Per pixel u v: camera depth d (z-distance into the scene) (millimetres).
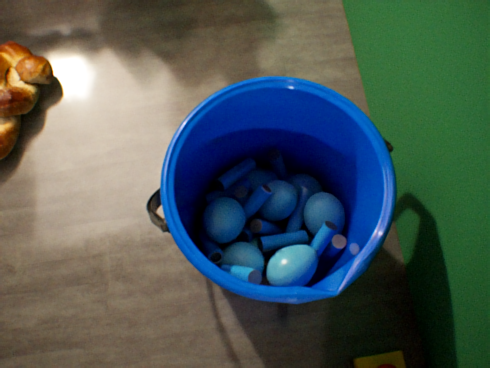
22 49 990
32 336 893
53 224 946
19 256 929
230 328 902
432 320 835
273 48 1048
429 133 751
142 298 913
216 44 1049
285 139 868
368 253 668
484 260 641
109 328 898
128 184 968
